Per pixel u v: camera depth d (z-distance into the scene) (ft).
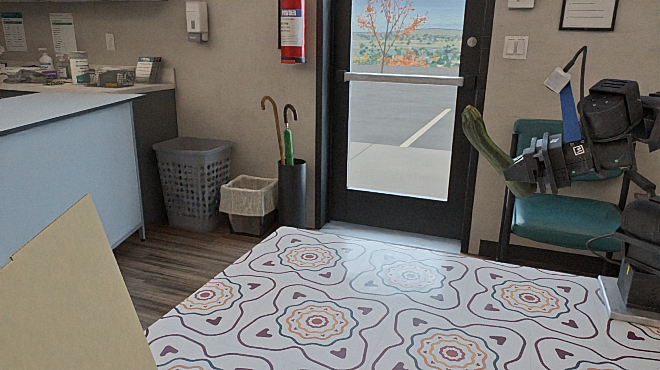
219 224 10.599
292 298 2.805
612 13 7.608
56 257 1.020
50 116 6.436
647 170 8.044
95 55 11.426
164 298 7.667
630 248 2.724
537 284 3.021
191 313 2.635
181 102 10.930
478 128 2.417
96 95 8.686
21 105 7.344
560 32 7.951
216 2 9.968
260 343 2.389
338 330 2.507
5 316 0.820
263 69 10.001
